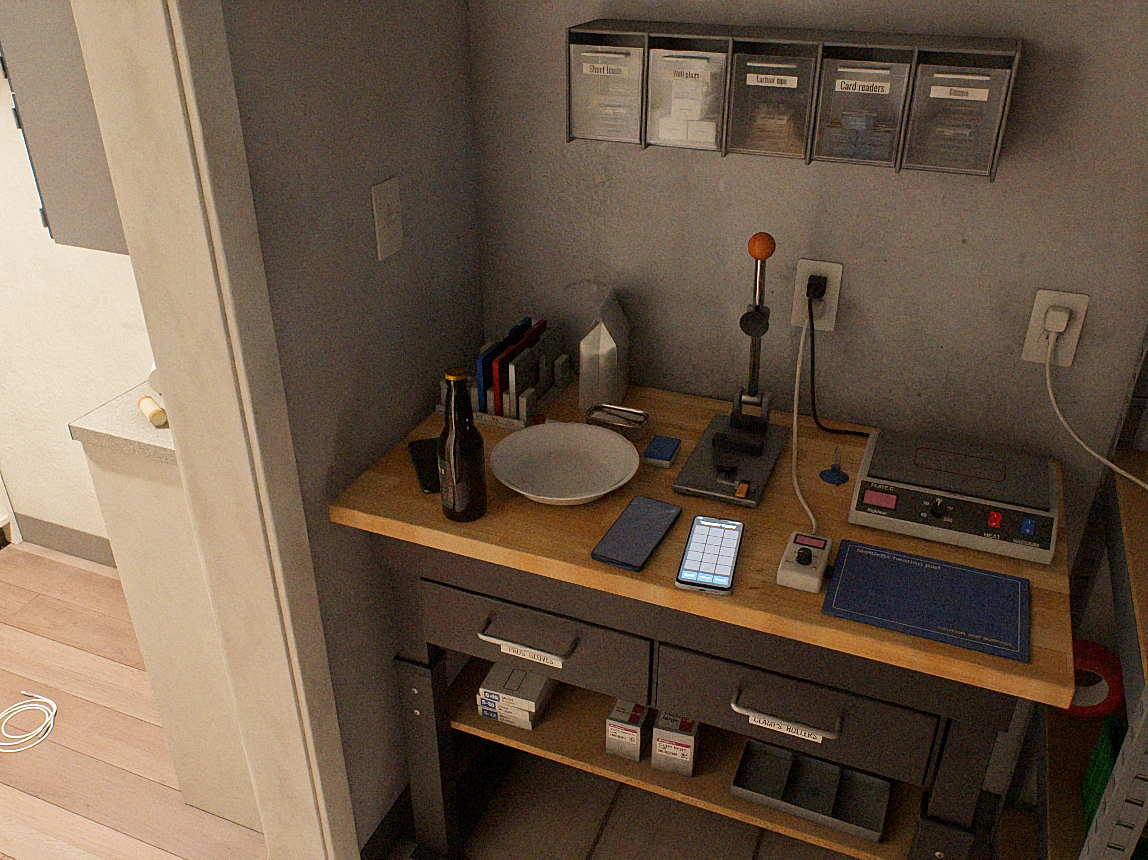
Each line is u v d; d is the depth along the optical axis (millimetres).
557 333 1744
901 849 1491
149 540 1643
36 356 2424
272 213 1237
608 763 1637
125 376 2331
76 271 2231
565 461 1541
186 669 1779
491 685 1697
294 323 1321
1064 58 1313
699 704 1374
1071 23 1292
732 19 1450
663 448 1544
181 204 1127
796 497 1460
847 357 1621
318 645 1499
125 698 2273
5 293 2360
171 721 1882
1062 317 1439
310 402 1389
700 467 1501
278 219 1250
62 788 2044
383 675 1750
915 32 1366
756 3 1427
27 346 2419
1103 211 1379
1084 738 1569
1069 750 1547
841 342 1614
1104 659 1558
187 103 1066
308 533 1445
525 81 1616
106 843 1926
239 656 1495
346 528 1542
